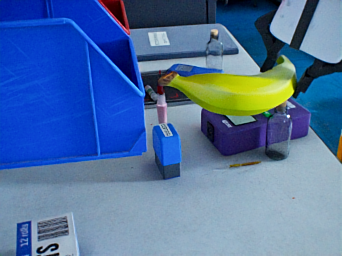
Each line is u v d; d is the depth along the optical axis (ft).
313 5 1.742
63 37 1.092
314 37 1.837
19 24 1.050
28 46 1.089
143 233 1.965
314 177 2.273
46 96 1.158
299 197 2.141
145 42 3.959
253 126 2.441
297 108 2.601
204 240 1.916
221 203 2.122
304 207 2.078
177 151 2.227
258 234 1.936
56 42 1.095
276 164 2.382
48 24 1.060
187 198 2.162
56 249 1.640
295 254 1.831
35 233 1.717
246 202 2.122
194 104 3.013
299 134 2.579
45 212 2.107
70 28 1.084
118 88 1.179
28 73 1.122
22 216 2.088
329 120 8.615
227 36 4.025
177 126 2.765
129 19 4.367
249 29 13.516
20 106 1.160
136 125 1.240
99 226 2.013
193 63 3.640
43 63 1.115
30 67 1.115
